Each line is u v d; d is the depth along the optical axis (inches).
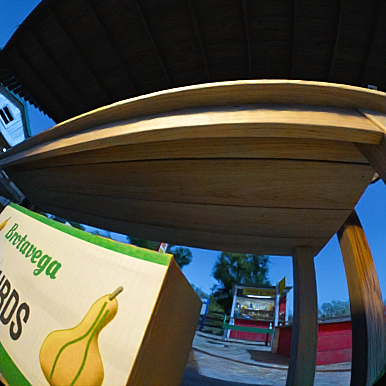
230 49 83.76
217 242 22.68
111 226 29.33
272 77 94.51
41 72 97.36
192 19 67.08
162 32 78.19
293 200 13.84
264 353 74.82
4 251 6.81
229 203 16.36
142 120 10.70
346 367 24.14
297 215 15.01
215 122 7.83
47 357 2.96
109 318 4.30
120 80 112.28
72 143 11.44
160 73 105.03
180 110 10.55
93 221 30.70
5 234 7.98
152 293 4.89
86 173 19.35
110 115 12.49
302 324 12.03
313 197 12.91
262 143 11.06
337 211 13.09
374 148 5.78
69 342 3.54
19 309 4.22
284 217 15.71
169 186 16.87
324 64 74.09
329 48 63.72
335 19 46.89
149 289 5.01
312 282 14.96
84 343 3.58
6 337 3.08
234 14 63.74
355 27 44.61
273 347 80.72
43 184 26.71
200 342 96.03
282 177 12.52
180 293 6.97
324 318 211.60
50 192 28.17
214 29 73.86
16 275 5.55
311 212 14.20
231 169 13.42
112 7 61.73
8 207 10.58
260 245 20.65
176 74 104.90
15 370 2.13
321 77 82.71
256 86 8.52
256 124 7.12
